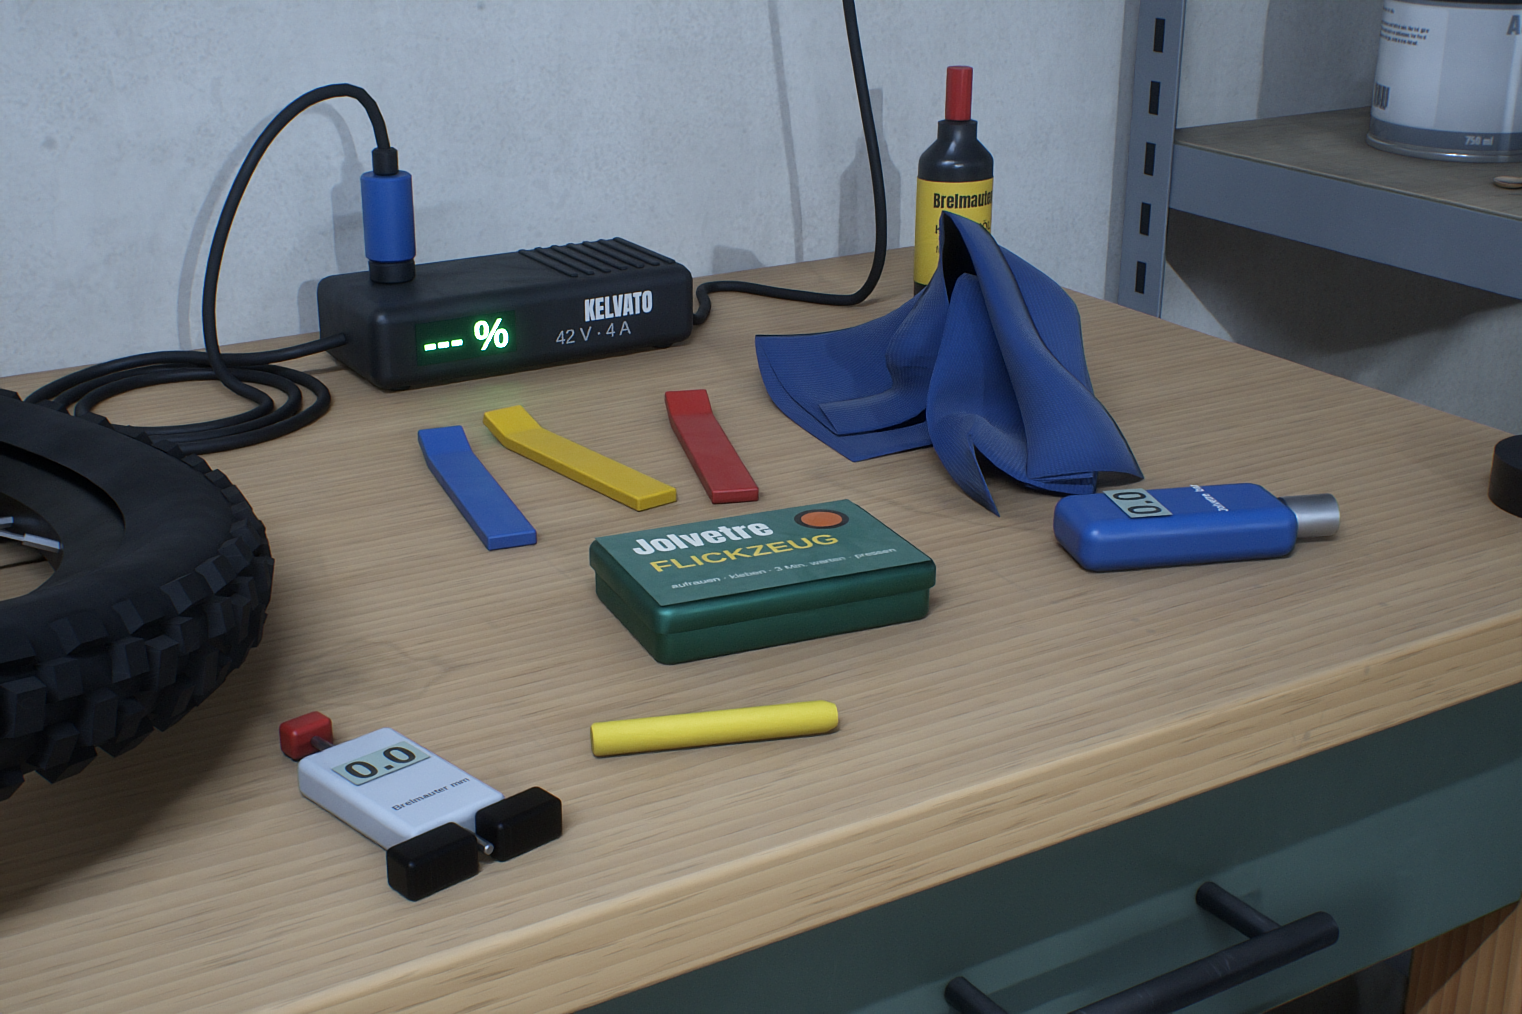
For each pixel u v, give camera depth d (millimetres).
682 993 568
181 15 919
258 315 984
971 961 631
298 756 565
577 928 494
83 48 900
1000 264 821
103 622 488
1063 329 828
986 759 572
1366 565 713
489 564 709
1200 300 1340
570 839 527
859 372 895
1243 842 689
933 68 1161
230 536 592
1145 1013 617
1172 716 598
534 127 1034
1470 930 831
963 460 783
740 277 1110
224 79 939
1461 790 752
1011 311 800
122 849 521
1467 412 1538
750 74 1095
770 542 672
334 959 474
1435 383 1505
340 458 816
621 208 1077
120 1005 456
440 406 883
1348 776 710
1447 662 661
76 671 466
